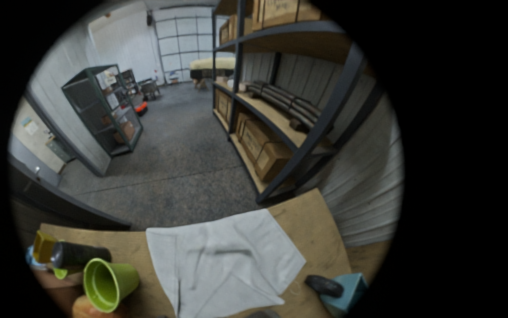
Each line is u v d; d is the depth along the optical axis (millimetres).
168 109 2807
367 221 243
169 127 2116
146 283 138
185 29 3317
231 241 172
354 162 376
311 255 144
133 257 169
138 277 141
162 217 1052
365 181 293
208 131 1936
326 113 258
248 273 148
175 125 2148
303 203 224
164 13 2178
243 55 1289
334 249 131
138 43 3363
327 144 512
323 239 157
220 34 898
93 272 90
